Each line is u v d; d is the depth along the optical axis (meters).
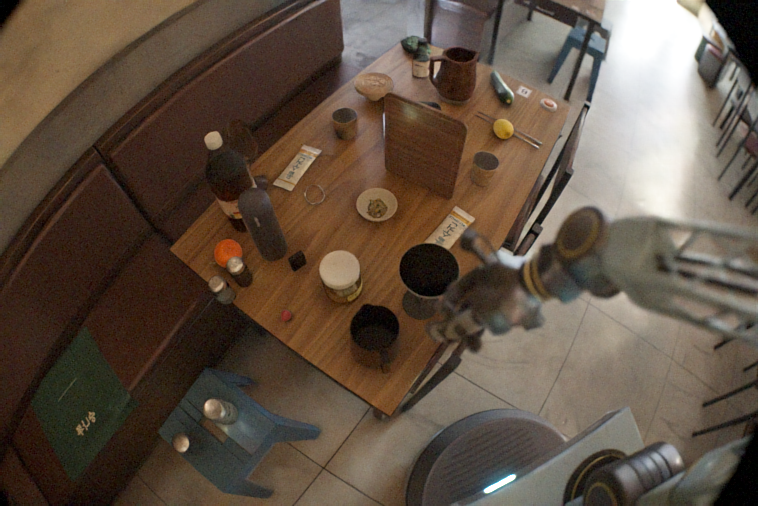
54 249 0.918
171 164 1.216
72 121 0.851
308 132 1.151
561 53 2.121
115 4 0.738
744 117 1.731
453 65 1.055
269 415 1.049
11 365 0.861
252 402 1.065
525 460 1.056
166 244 1.308
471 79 1.098
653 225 0.281
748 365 1.276
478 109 1.184
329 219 1.000
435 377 0.808
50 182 0.879
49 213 0.880
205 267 0.950
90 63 0.796
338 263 0.819
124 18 0.799
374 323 0.863
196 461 0.940
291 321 0.878
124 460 1.209
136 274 1.255
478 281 0.496
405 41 1.304
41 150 0.796
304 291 0.911
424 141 0.885
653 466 0.354
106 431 0.990
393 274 0.923
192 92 1.118
